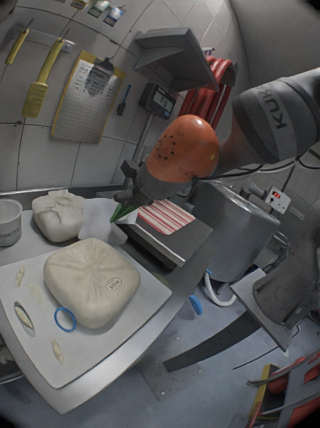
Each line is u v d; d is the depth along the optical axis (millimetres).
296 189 1963
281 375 452
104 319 233
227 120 1721
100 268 321
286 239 2118
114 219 501
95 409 334
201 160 264
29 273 282
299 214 1945
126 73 496
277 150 180
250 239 1360
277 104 141
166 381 659
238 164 303
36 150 428
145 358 807
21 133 351
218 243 1481
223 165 335
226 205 1402
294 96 122
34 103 278
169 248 496
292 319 311
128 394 514
